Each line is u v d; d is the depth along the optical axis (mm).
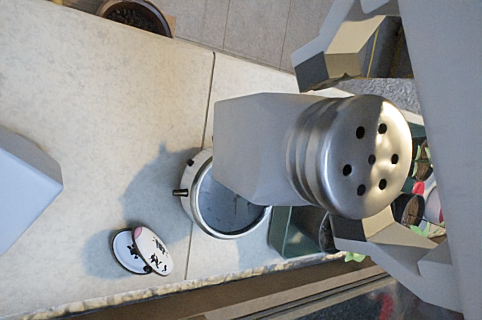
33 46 207
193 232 318
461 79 58
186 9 1138
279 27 1395
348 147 85
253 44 1338
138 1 581
